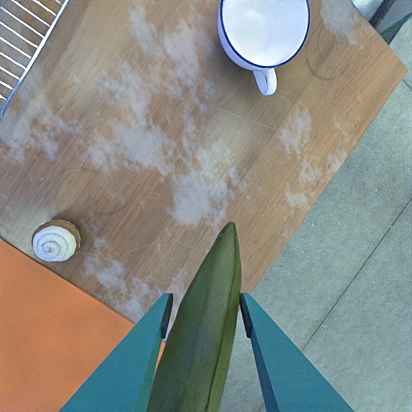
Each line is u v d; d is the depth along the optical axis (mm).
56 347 394
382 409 1919
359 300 1679
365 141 1470
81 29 327
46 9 293
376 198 1559
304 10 323
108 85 345
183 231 405
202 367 127
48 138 342
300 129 415
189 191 396
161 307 140
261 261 445
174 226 401
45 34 297
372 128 1464
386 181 1551
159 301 147
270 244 442
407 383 1923
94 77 340
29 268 365
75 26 325
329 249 1555
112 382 90
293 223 444
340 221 1535
